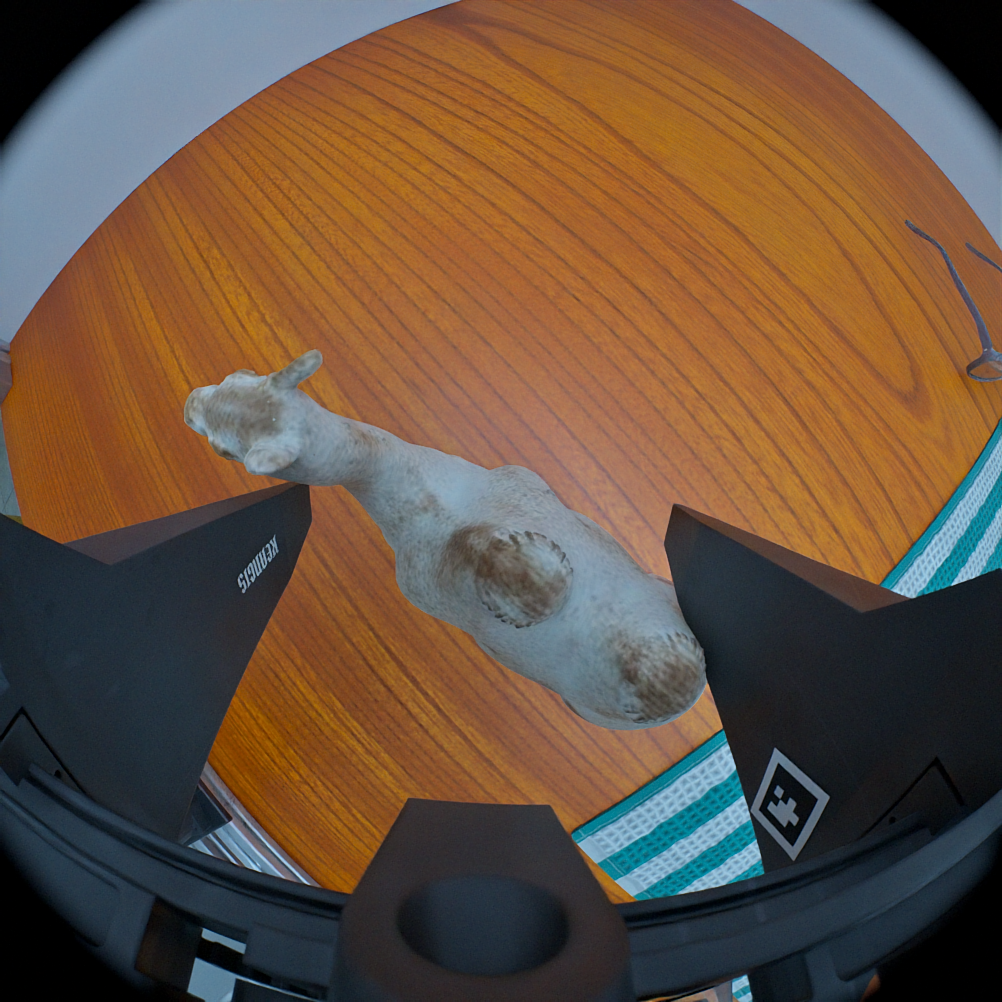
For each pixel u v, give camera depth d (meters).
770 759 0.059
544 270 0.234
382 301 0.233
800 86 0.257
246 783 0.209
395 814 0.207
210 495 0.225
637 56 0.257
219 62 0.202
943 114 0.190
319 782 0.209
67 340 0.238
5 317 0.219
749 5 0.269
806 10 0.217
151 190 0.251
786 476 0.222
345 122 0.250
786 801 0.053
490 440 0.225
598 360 0.229
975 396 0.226
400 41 0.262
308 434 0.072
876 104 0.260
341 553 0.221
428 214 0.239
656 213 0.238
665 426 0.225
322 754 0.211
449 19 0.265
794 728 0.055
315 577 0.220
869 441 0.223
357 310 0.233
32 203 0.168
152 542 0.052
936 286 0.235
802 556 0.068
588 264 0.234
